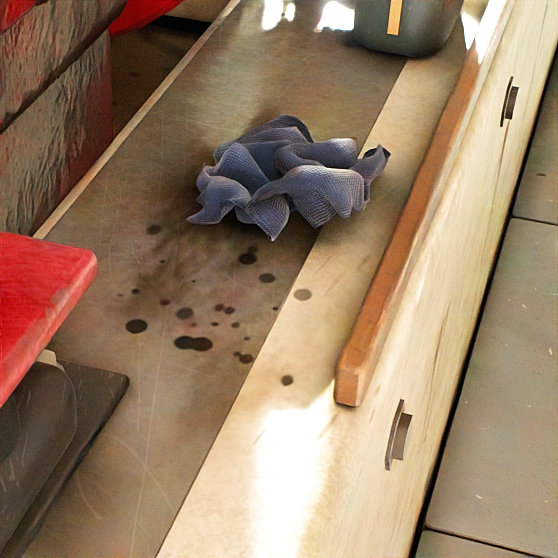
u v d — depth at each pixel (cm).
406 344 53.5
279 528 42.3
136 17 92.8
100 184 59.5
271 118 65.3
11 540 40.6
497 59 73.0
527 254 124.4
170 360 49.1
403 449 55.6
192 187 59.5
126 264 54.3
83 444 44.4
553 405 106.2
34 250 38.8
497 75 72.5
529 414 105.1
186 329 50.7
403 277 51.2
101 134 89.3
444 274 65.4
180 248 55.4
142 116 65.4
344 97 67.4
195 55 71.0
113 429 45.8
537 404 106.2
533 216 130.1
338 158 57.9
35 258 38.5
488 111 70.0
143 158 61.6
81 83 83.7
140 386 47.8
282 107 66.3
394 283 50.4
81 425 45.2
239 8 76.4
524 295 118.8
